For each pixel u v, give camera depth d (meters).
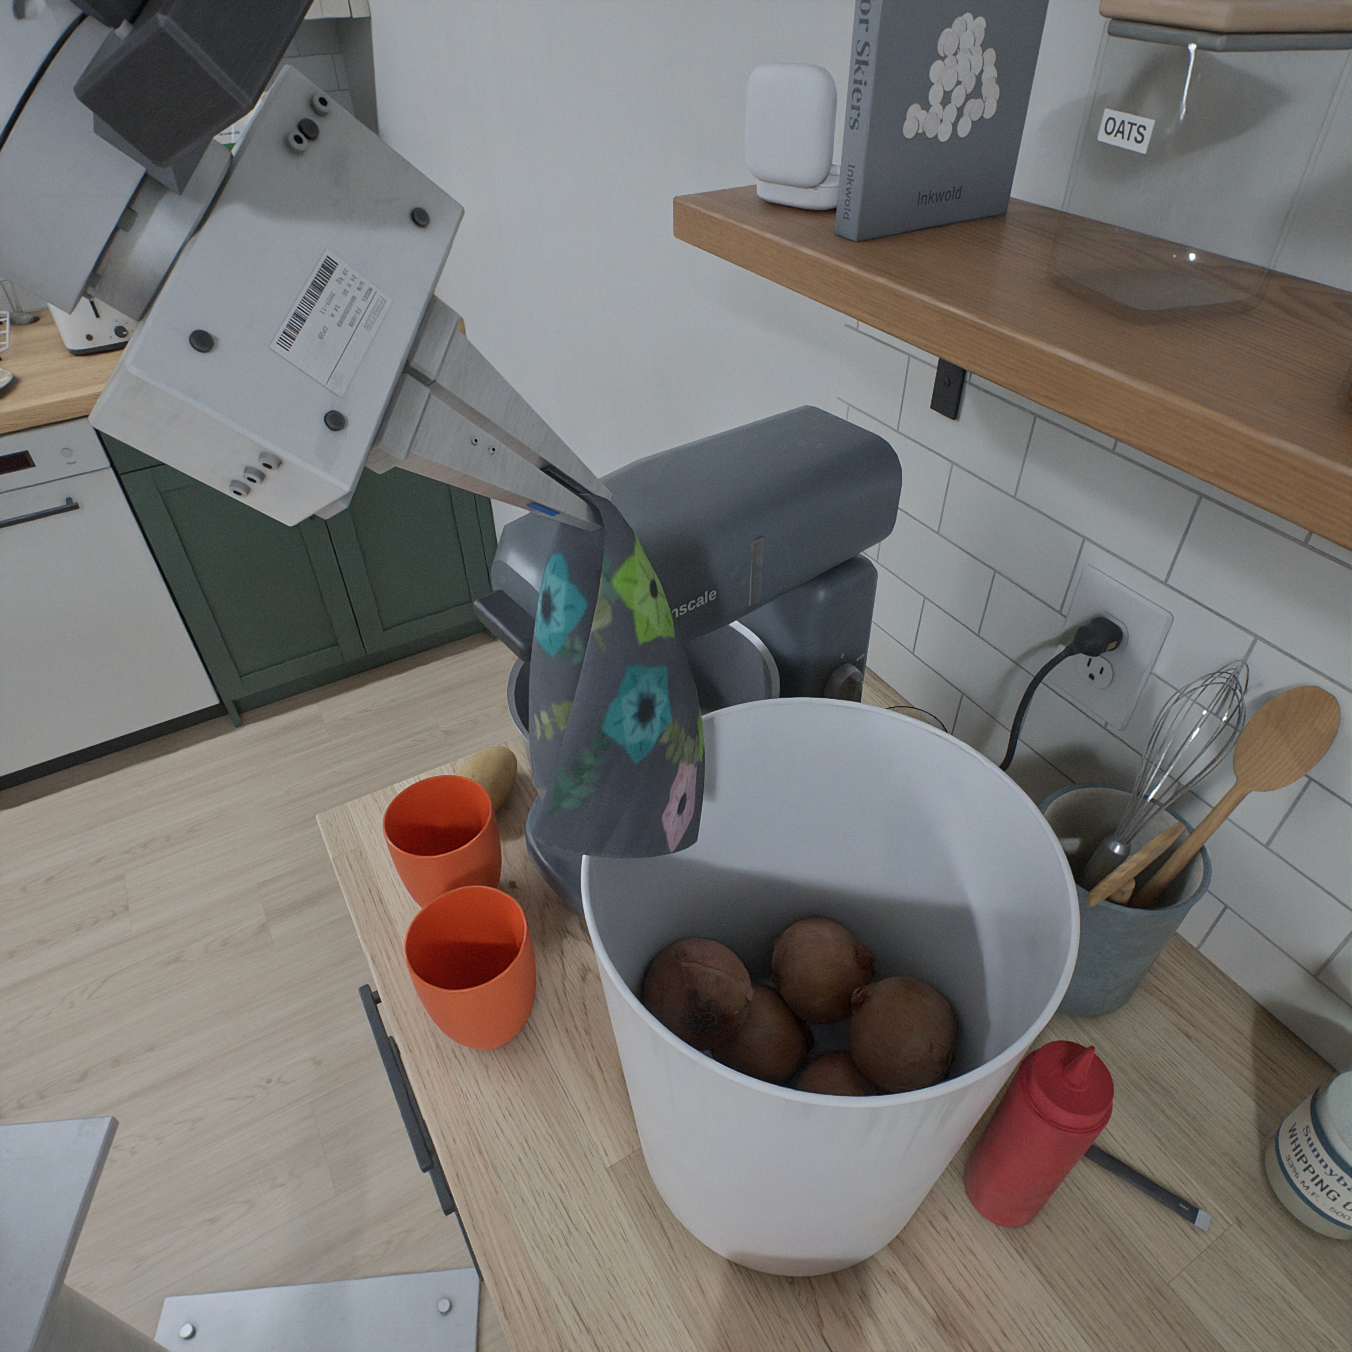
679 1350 0.541
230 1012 1.687
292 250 0.263
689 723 0.439
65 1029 1.661
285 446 0.256
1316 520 0.350
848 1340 0.544
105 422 0.260
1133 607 0.684
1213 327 0.449
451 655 2.505
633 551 0.372
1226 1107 0.648
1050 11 0.591
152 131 0.202
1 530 1.739
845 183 0.560
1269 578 0.586
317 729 2.282
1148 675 0.696
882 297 0.517
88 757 2.194
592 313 1.377
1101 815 0.706
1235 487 0.374
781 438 0.682
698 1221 0.551
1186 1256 0.575
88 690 2.012
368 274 0.279
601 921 0.505
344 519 2.100
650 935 0.609
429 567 2.302
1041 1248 0.580
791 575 0.655
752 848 0.628
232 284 0.250
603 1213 0.601
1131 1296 0.558
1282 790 0.629
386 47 1.792
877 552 0.946
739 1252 0.551
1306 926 0.648
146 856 1.974
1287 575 0.575
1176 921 0.620
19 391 1.686
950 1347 0.540
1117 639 0.696
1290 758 0.596
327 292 0.269
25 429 1.669
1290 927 0.660
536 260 1.496
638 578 0.376
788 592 0.737
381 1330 1.287
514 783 0.904
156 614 1.995
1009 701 0.846
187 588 2.000
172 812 2.072
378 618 2.301
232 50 0.187
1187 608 0.647
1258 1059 0.675
